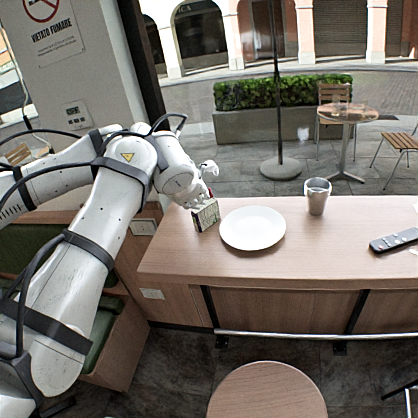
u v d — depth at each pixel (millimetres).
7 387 210
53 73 746
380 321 1247
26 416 203
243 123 3611
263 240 719
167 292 1407
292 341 1489
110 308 1360
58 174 442
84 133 878
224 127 3703
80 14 617
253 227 768
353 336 1193
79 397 1375
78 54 697
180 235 803
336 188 2593
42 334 237
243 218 806
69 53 694
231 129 3702
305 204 818
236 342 1551
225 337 1584
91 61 708
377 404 1096
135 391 1387
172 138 465
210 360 1486
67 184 462
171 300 1453
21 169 422
